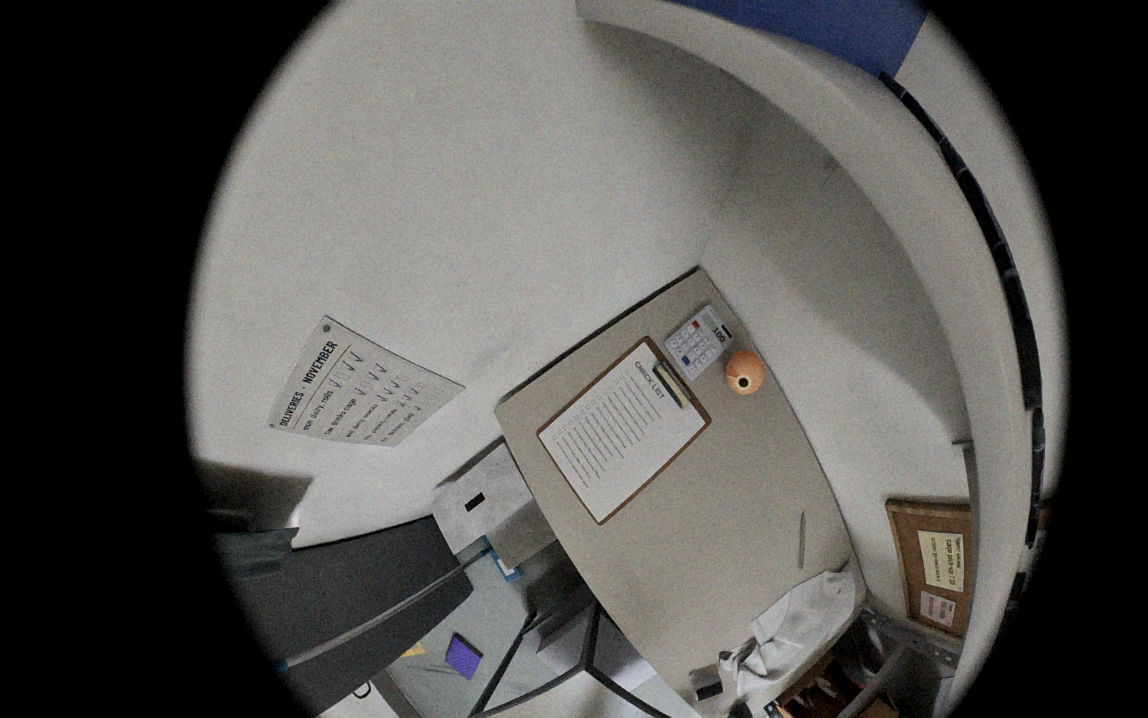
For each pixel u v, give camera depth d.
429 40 0.056
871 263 0.239
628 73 0.158
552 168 0.213
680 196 0.367
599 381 0.560
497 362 0.444
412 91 0.078
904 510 0.277
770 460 0.531
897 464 0.297
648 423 0.543
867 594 0.431
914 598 0.237
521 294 0.344
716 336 0.570
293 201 0.054
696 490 0.518
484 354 0.397
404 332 0.240
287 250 0.069
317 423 0.191
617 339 0.585
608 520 0.503
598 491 0.512
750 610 0.452
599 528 0.499
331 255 0.111
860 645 0.509
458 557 1.096
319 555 0.345
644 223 0.380
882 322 0.259
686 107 0.219
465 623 0.999
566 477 0.517
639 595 0.467
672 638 0.441
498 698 0.865
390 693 0.611
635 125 0.216
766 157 0.302
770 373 0.573
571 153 0.210
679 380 0.564
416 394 0.337
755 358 0.493
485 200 0.196
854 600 0.430
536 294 0.367
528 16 0.079
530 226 0.258
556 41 0.107
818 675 0.414
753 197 0.375
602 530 0.499
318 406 0.180
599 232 0.339
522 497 0.729
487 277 0.276
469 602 1.037
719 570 0.478
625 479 0.518
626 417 0.545
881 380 0.295
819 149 0.179
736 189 0.398
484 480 0.736
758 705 0.367
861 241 0.238
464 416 0.520
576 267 0.374
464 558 1.098
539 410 0.549
